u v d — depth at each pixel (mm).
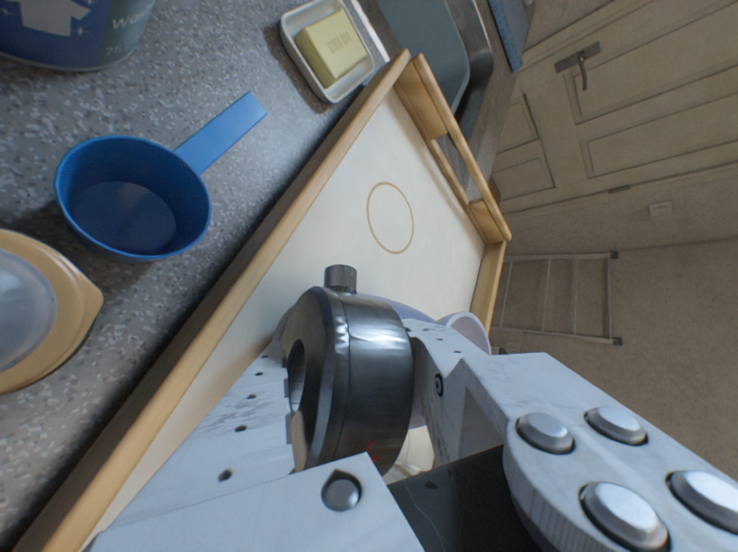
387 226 317
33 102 156
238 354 194
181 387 143
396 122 344
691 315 1454
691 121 1225
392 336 81
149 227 186
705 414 1232
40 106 158
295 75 280
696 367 1333
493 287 438
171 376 141
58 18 132
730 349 1303
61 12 130
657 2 999
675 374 1361
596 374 1542
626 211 1634
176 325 194
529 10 1020
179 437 167
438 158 399
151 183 181
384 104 330
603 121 1331
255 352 202
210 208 163
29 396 147
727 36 1008
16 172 150
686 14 997
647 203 1557
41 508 147
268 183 251
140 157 156
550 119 1401
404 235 338
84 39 148
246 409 56
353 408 68
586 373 1571
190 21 216
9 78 151
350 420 68
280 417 53
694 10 984
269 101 258
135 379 177
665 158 1369
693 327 1423
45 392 151
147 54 195
